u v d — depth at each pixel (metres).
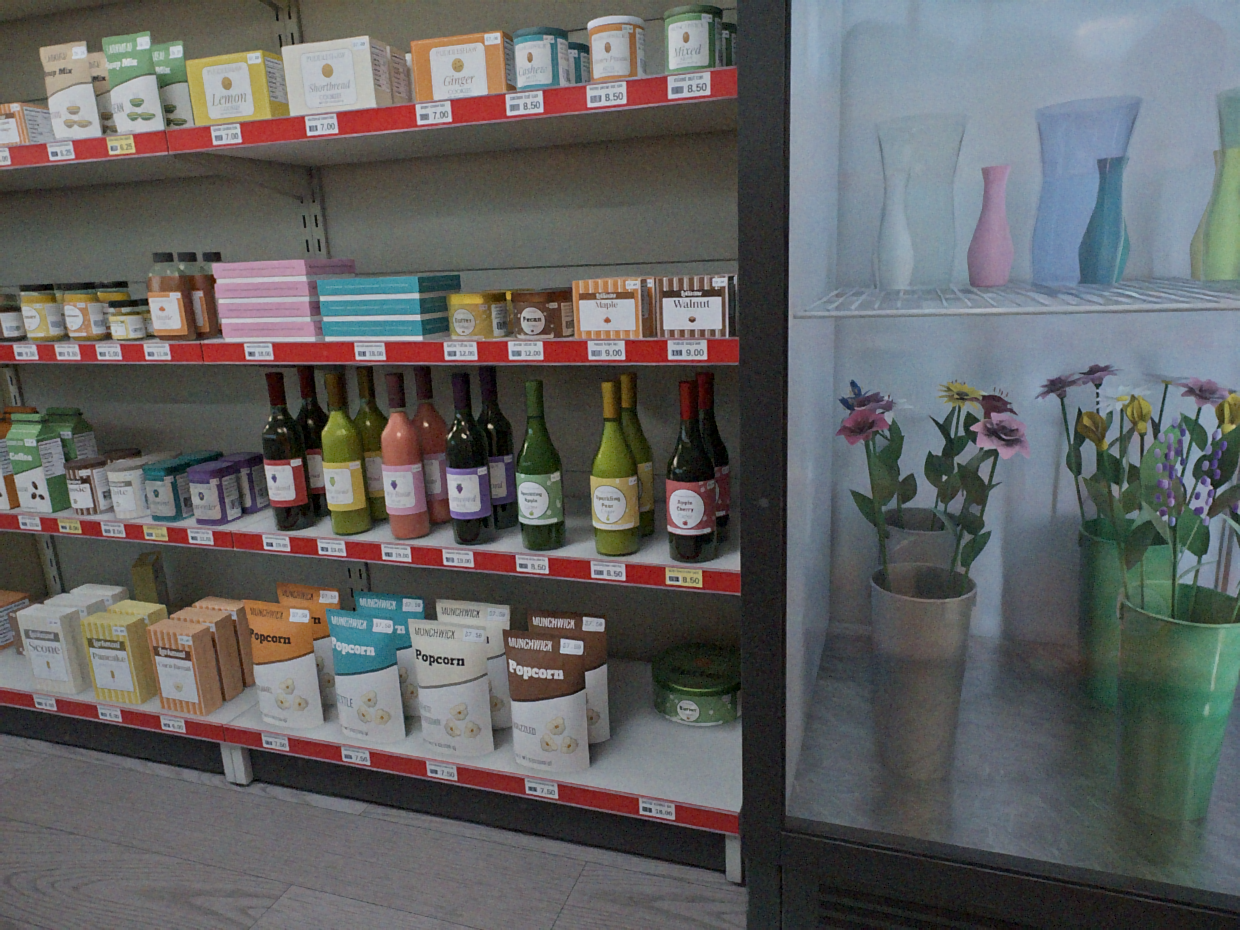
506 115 1.236
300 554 1.566
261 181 1.624
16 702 1.789
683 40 1.153
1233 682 0.961
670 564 1.342
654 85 1.159
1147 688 0.987
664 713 1.567
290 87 1.358
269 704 1.592
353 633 1.508
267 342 1.473
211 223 1.876
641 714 1.583
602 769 1.418
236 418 1.988
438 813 1.523
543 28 1.214
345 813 1.556
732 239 1.521
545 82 1.232
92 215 1.977
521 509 1.421
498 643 1.517
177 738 1.698
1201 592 1.031
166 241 1.928
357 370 1.584
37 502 1.787
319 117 1.334
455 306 1.364
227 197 1.846
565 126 1.359
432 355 1.374
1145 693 0.990
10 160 1.557
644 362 1.260
